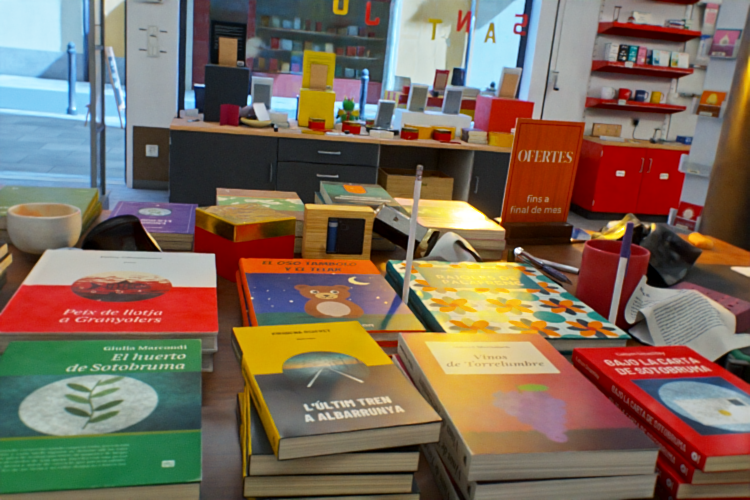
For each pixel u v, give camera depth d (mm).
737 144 1862
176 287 796
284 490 464
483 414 539
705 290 1002
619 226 1287
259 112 4983
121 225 962
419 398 508
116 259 871
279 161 4945
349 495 474
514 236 1294
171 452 472
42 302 718
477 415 537
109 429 493
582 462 504
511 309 843
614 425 541
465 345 665
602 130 6135
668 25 5962
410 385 527
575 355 692
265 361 545
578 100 6156
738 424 573
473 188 5297
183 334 684
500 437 509
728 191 1890
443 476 535
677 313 863
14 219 926
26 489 423
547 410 555
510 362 637
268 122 4994
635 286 912
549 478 502
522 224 1305
